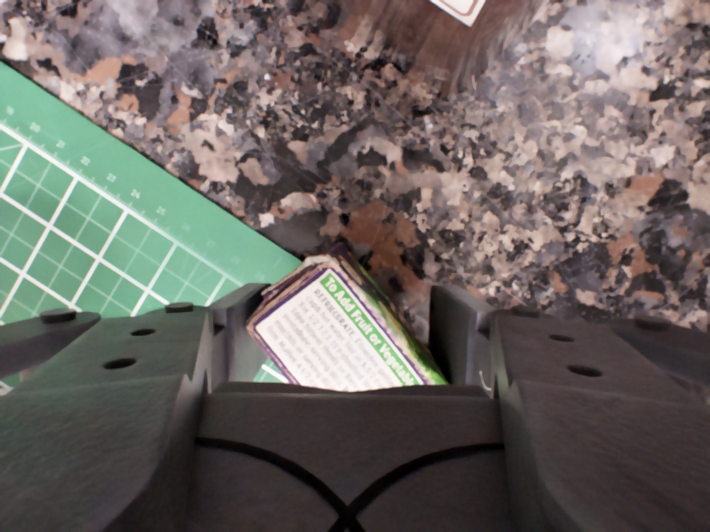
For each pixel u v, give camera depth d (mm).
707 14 140
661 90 143
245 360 83
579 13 142
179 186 151
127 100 152
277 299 81
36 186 153
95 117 153
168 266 155
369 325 81
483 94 146
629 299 152
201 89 150
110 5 148
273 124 150
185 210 152
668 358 52
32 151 152
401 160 150
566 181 148
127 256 155
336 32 146
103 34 149
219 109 151
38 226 155
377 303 83
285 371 83
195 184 154
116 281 156
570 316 154
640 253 150
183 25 148
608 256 151
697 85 143
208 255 154
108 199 153
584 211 149
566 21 142
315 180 152
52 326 57
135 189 152
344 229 154
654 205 148
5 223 156
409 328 124
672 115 144
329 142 150
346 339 82
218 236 153
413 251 154
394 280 155
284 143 151
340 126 149
